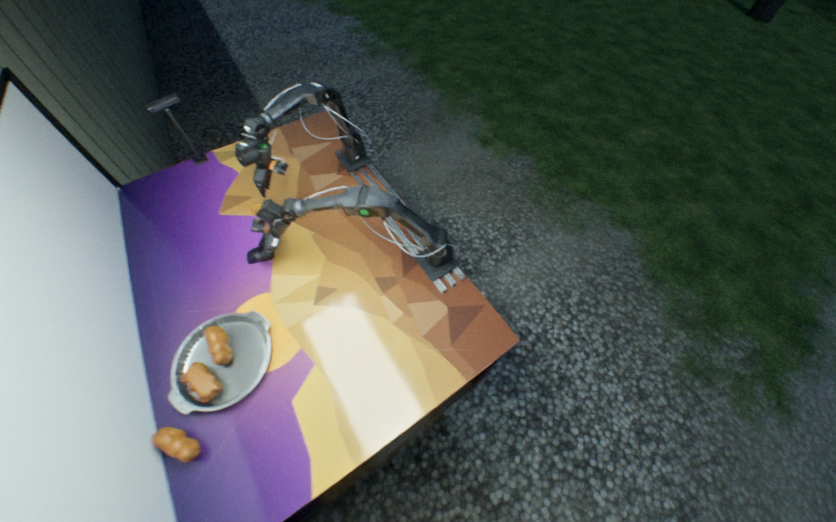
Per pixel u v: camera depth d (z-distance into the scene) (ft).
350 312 3.595
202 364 3.097
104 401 2.446
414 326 3.524
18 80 3.187
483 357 3.349
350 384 3.159
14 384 1.806
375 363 3.284
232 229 4.209
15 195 2.551
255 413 2.977
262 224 3.524
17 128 2.951
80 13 6.627
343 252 4.051
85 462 2.005
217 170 4.845
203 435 2.851
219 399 3.027
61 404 2.060
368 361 3.294
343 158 4.921
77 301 2.712
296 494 2.632
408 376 3.220
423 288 3.794
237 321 3.464
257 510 2.555
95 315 2.853
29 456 1.675
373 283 3.813
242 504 2.573
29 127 3.154
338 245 4.110
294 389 3.114
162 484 2.564
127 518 2.075
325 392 3.109
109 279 3.341
